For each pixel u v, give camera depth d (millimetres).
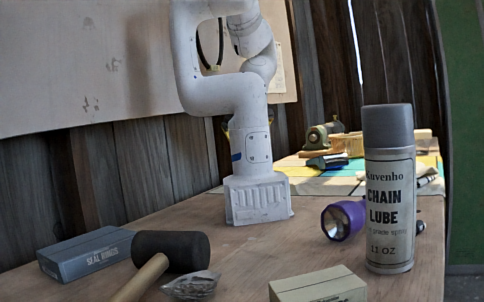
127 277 479
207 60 1008
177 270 462
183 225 710
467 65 1630
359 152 1230
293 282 362
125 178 878
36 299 404
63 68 606
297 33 1918
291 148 1740
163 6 846
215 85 690
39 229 656
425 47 2188
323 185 909
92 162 790
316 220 647
